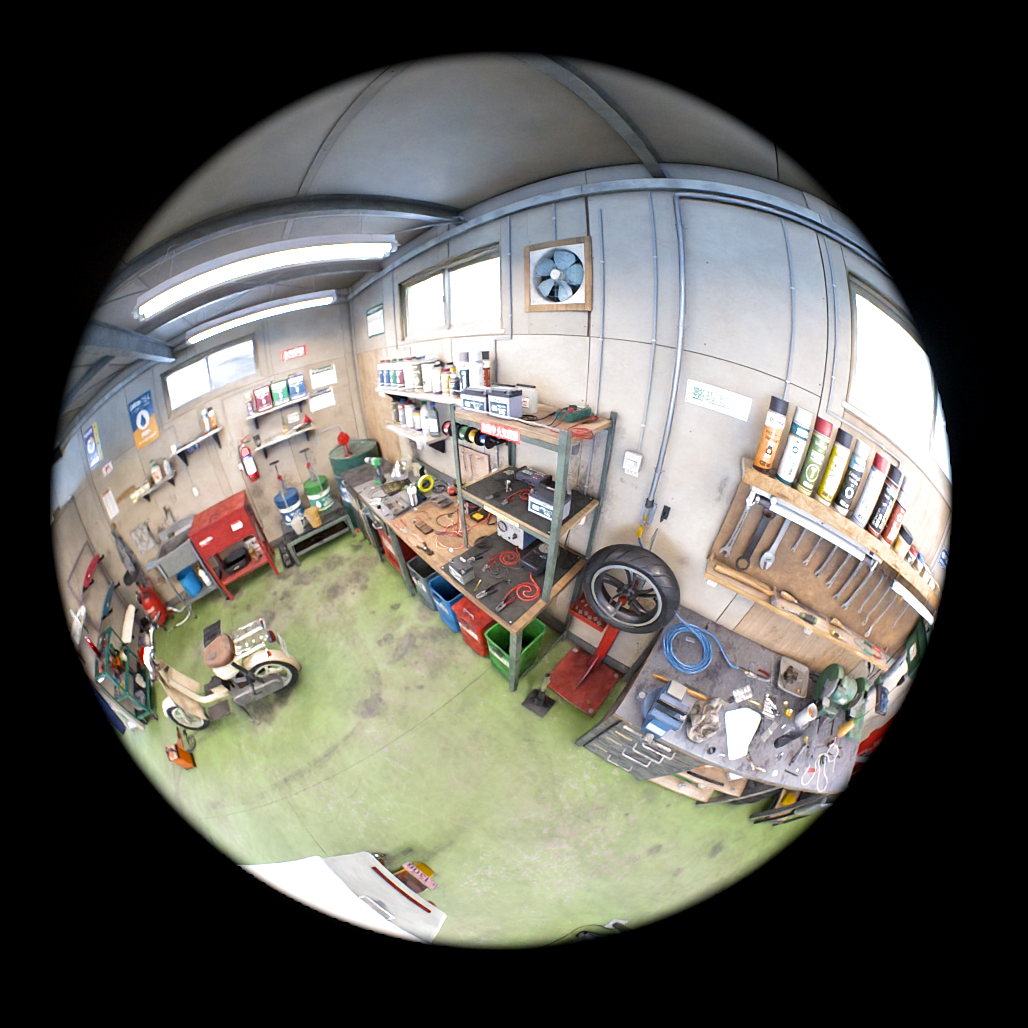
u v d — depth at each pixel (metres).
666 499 1.011
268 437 2.263
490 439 1.502
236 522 1.841
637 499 1.111
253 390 1.856
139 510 1.099
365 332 2.252
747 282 0.439
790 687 0.550
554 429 0.824
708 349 0.664
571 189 0.593
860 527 0.295
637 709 0.731
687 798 0.674
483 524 1.708
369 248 0.786
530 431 0.885
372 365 2.380
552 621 1.923
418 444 2.221
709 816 0.474
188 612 1.573
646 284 0.696
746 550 0.756
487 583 1.304
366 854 0.260
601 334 0.911
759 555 0.745
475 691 1.548
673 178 0.346
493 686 1.581
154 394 0.994
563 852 0.559
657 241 0.570
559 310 0.977
